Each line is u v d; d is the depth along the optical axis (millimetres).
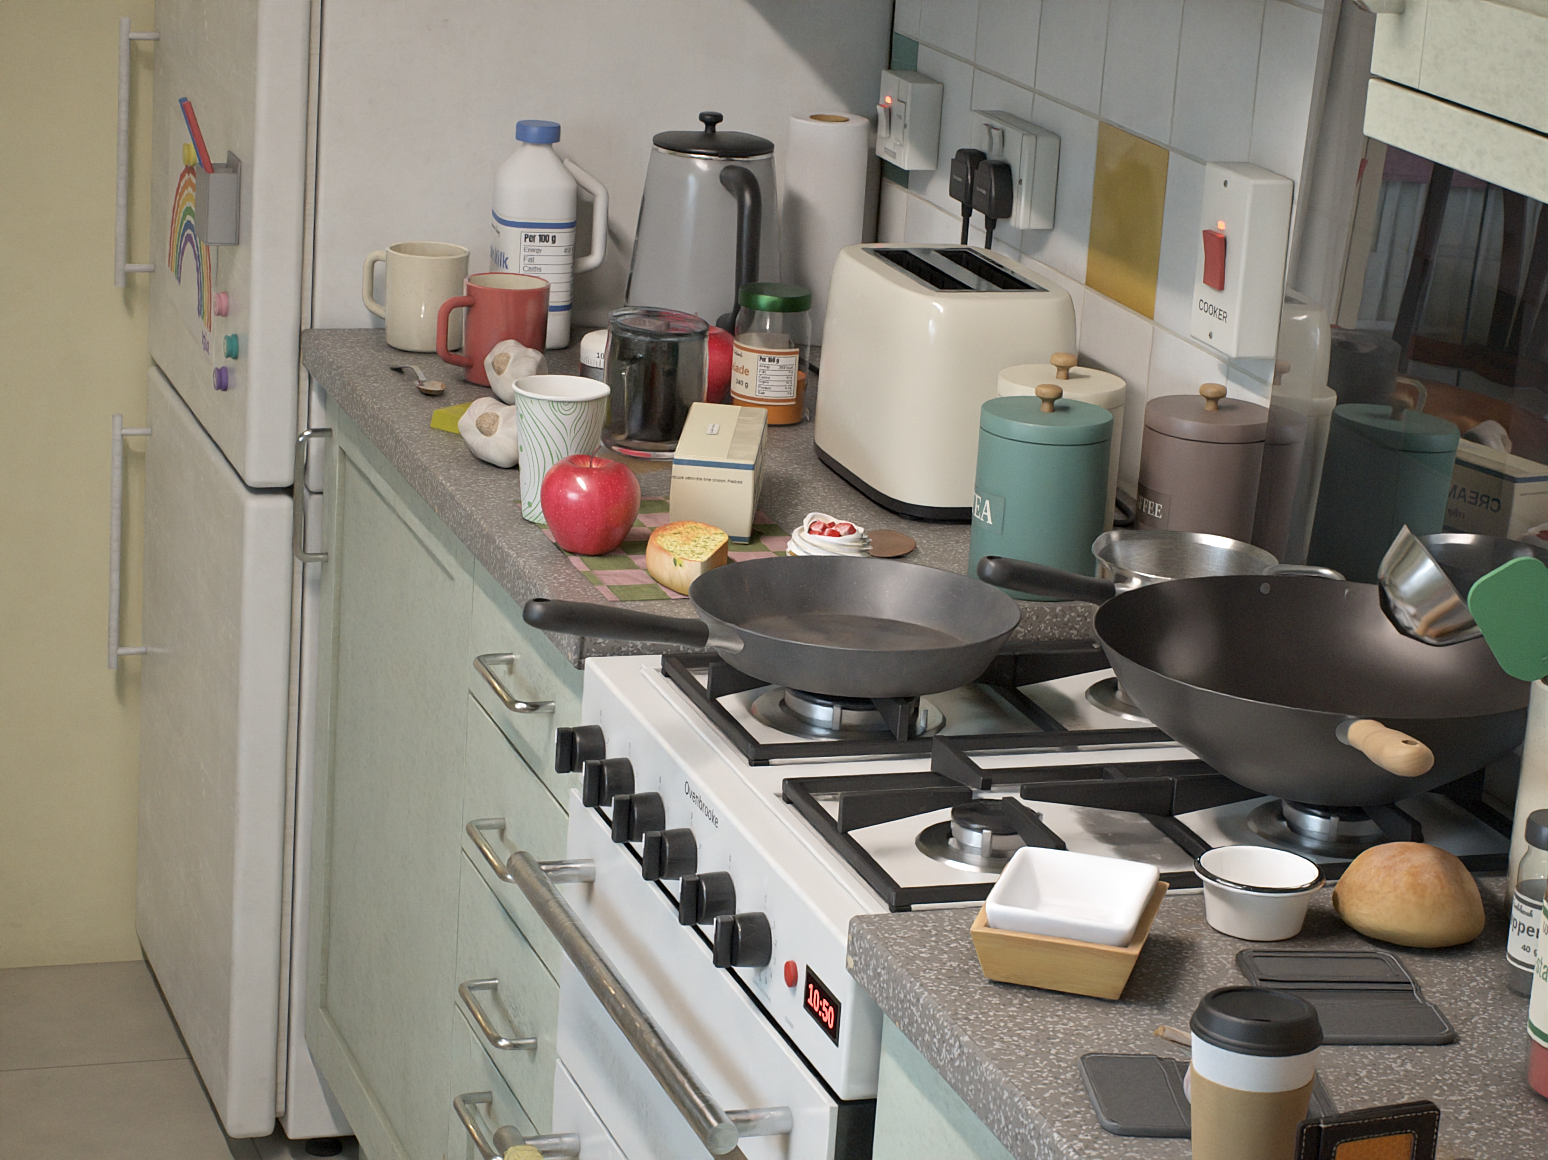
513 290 3507
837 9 3823
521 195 3660
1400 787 2430
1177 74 3207
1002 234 3581
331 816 3820
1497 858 2479
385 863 3600
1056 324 3152
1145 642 2594
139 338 4317
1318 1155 1772
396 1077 3581
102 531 4367
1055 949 2154
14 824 4432
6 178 4218
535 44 3733
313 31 3671
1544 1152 2002
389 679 3563
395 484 3484
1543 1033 2057
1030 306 3144
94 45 4208
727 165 3601
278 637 3821
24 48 4185
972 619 2769
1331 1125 1768
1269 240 3007
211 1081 4038
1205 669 2617
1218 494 2978
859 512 3189
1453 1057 2120
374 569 3611
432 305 3643
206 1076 4066
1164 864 2468
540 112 3754
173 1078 4203
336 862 3809
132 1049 4272
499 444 3236
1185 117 3191
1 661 4372
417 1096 3501
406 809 3512
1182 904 2328
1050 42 3459
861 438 3228
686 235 3612
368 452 3587
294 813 3902
